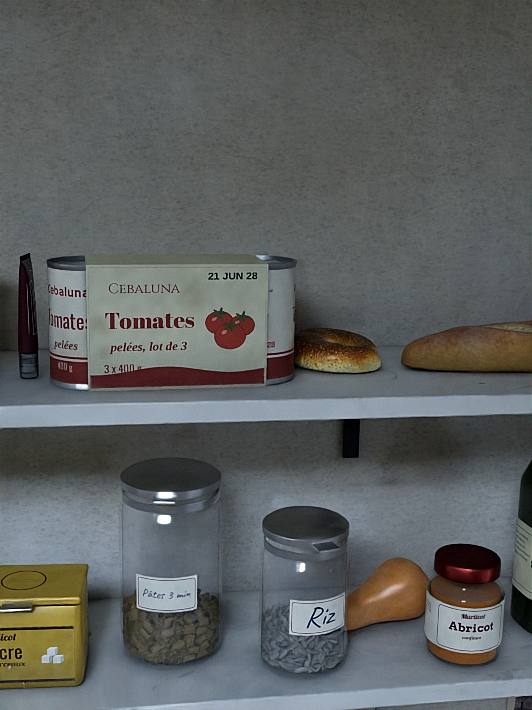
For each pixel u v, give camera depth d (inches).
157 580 36.74
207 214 40.59
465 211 42.38
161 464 38.78
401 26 40.24
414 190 41.81
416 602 40.81
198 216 40.54
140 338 34.01
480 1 40.56
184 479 37.12
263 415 33.54
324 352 37.37
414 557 45.55
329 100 40.41
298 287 41.88
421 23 40.35
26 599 35.29
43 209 39.46
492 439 44.91
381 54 40.35
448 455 44.72
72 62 38.45
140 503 36.52
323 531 36.47
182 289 33.93
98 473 42.19
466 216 42.44
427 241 42.39
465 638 37.76
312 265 41.78
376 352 38.03
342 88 40.39
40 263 39.90
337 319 42.47
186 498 36.29
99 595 43.39
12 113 38.49
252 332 34.76
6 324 40.20
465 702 47.69
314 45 39.83
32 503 42.00
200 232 40.70
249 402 33.36
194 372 34.65
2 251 39.55
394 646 39.75
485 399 34.78
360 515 44.64
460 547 39.48
